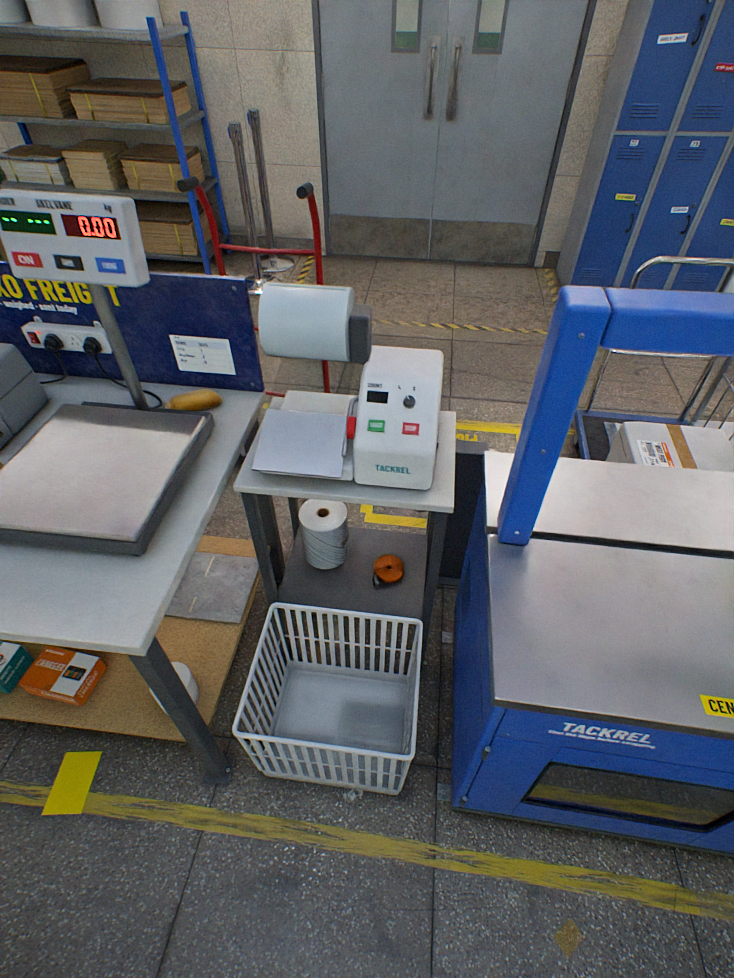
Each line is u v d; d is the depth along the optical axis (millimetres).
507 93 3223
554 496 1127
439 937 1210
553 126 3307
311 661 1675
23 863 1308
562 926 1226
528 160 3448
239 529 2069
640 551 1022
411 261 3979
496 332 3208
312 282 3705
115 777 1440
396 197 3702
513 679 836
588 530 1059
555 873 1294
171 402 1268
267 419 1130
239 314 1212
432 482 1127
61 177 3490
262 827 1356
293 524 1667
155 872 1293
